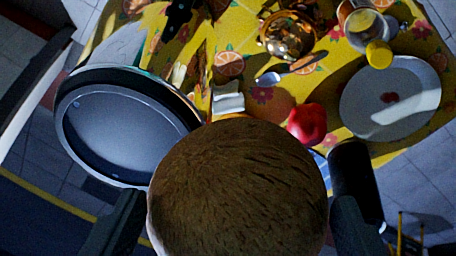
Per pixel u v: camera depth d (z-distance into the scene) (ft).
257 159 0.498
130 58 0.838
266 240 0.458
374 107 1.925
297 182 0.493
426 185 6.446
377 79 1.767
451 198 6.786
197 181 0.497
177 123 0.874
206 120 0.941
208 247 0.463
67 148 1.021
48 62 3.779
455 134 5.191
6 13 3.929
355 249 0.389
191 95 0.892
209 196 0.478
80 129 0.952
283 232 0.465
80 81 0.813
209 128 0.587
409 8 1.414
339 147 2.180
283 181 0.483
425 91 1.760
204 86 1.000
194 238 0.472
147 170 1.056
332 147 2.239
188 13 1.142
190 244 0.475
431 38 1.513
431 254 8.918
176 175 0.529
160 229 0.517
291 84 1.902
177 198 0.504
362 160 2.047
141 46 0.900
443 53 1.564
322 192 0.540
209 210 0.470
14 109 3.390
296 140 0.571
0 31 3.723
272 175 0.483
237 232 0.456
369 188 1.882
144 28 1.002
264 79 1.892
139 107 0.857
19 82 3.345
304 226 0.485
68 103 0.867
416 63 1.598
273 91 1.956
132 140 0.957
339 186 2.000
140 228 0.504
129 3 1.594
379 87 1.807
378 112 1.951
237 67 1.855
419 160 5.846
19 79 3.363
